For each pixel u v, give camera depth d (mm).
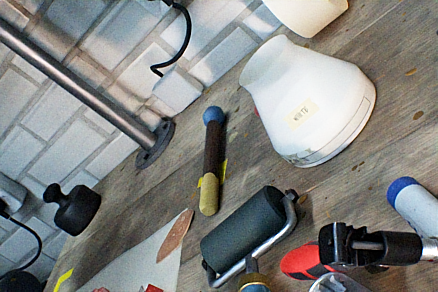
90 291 632
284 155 415
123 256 616
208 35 732
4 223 1134
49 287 790
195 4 701
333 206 357
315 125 380
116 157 931
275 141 414
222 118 613
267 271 371
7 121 914
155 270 520
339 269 243
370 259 226
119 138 897
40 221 1109
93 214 829
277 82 381
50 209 1070
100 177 975
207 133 585
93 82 821
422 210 260
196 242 489
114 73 805
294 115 383
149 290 471
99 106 737
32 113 889
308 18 513
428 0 421
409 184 282
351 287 234
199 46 746
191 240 500
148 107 842
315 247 254
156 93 781
